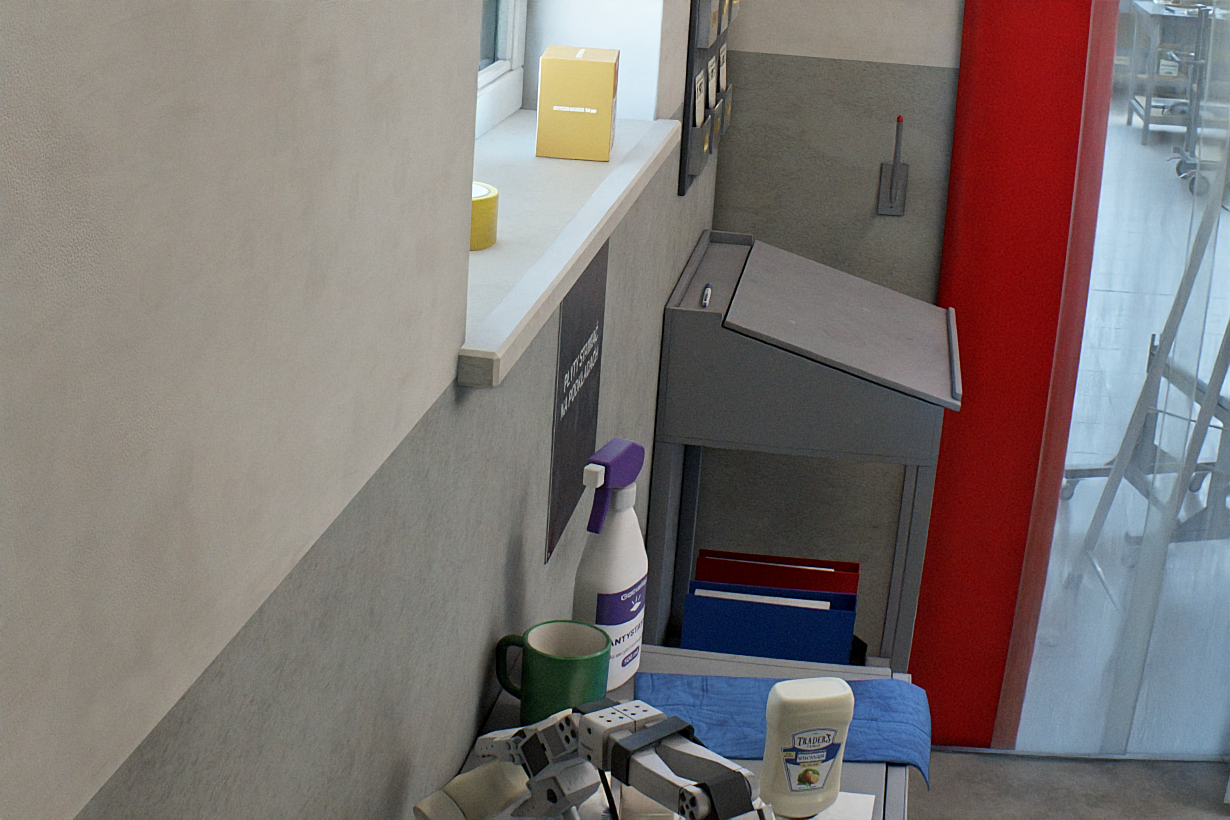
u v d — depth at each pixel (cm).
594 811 139.6
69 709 67.7
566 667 150.0
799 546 343.6
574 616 162.6
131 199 72.7
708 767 106.6
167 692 78.6
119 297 72.0
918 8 329.5
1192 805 312.5
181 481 79.8
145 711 75.9
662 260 263.3
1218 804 312.0
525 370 162.4
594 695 151.6
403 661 123.9
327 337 101.3
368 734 115.3
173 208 77.4
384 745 119.8
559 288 158.4
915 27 329.9
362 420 109.6
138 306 74.0
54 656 66.4
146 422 75.4
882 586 341.0
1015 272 328.7
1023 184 327.0
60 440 66.8
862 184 334.7
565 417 185.6
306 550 99.5
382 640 117.6
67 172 66.5
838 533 341.8
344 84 101.4
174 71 76.5
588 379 199.3
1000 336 330.4
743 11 336.2
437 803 120.8
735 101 338.1
